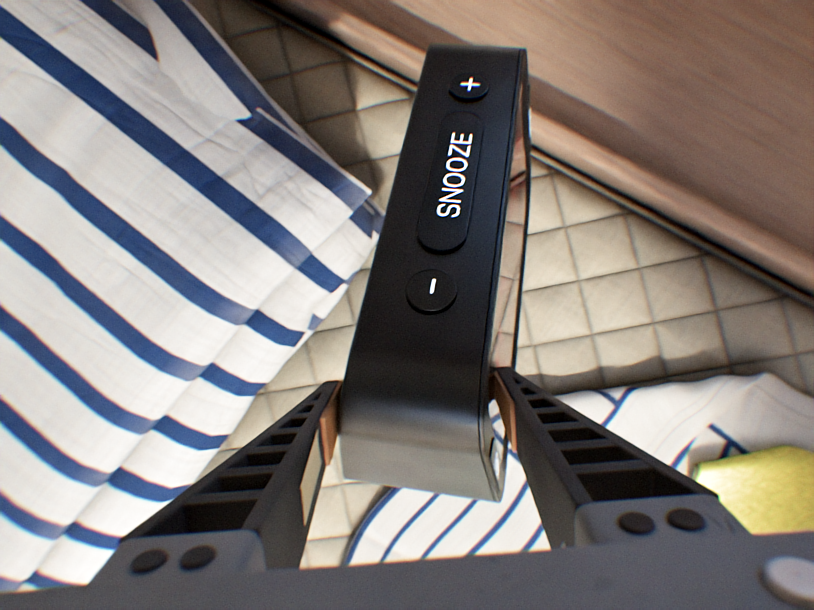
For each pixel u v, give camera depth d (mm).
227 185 350
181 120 358
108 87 356
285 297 398
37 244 365
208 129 361
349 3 519
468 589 54
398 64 495
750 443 467
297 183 349
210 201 345
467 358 135
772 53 467
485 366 133
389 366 135
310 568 59
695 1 475
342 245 398
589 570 55
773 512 462
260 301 357
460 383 133
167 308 346
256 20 527
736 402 467
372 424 138
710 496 79
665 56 480
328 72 516
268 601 55
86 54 360
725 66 473
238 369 402
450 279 145
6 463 372
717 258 479
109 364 356
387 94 510
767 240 442
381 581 56
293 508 100
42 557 390
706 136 478
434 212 157
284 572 59
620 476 90
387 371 135
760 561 55
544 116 467
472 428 133
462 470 152
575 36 490
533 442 109
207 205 344
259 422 537
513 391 136
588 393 477
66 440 367
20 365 371
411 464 155
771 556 55
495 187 163
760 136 471
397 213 159
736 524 73
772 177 471
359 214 403
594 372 491
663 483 87
